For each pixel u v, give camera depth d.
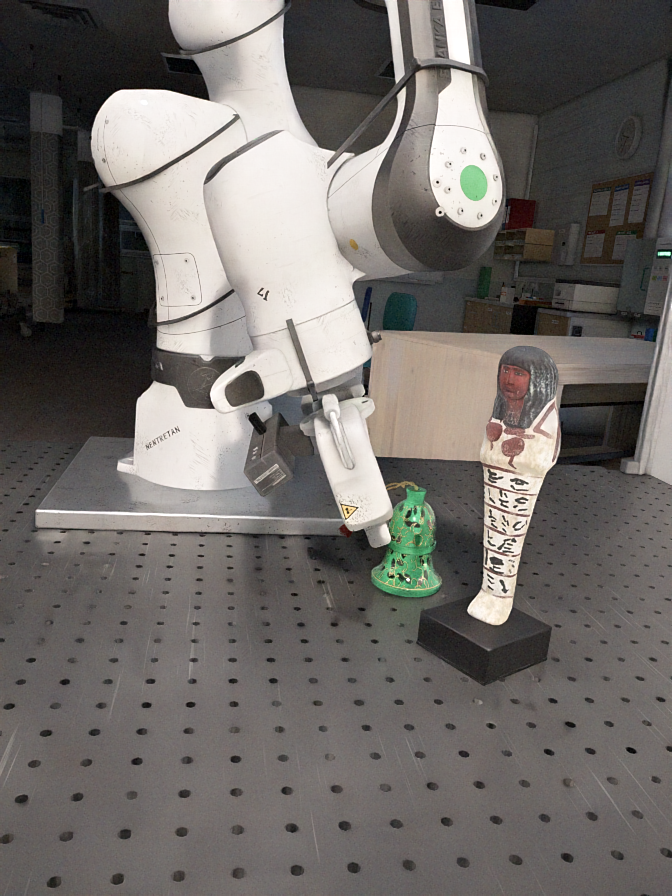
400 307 5.110
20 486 0.794
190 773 0.376
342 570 0.645
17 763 0.372
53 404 5.076
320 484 0.832
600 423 5.594
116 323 11.050
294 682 0.466
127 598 0.559
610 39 4.919
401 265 0.532
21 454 0.913
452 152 0.481
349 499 0.515
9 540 0.648
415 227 0.489
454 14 0.498
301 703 0.444
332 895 0.310
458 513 0.830
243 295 0.550
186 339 0.752
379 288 7.477
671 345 1.038
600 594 0.642
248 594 0.583
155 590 0.576
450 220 0.484
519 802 0.375
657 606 0.627
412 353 2.048
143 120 0.655
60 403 5.127
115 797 0.355
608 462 2.622
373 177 0.506
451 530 0.772
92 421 4.677
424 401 2.017
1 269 6.485
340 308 0.544
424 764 0.398
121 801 0.353
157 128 0.661
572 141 6.522
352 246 0.551
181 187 0.689
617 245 5.659
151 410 0.788
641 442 1.083
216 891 0.307
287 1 0.732
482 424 1.836
